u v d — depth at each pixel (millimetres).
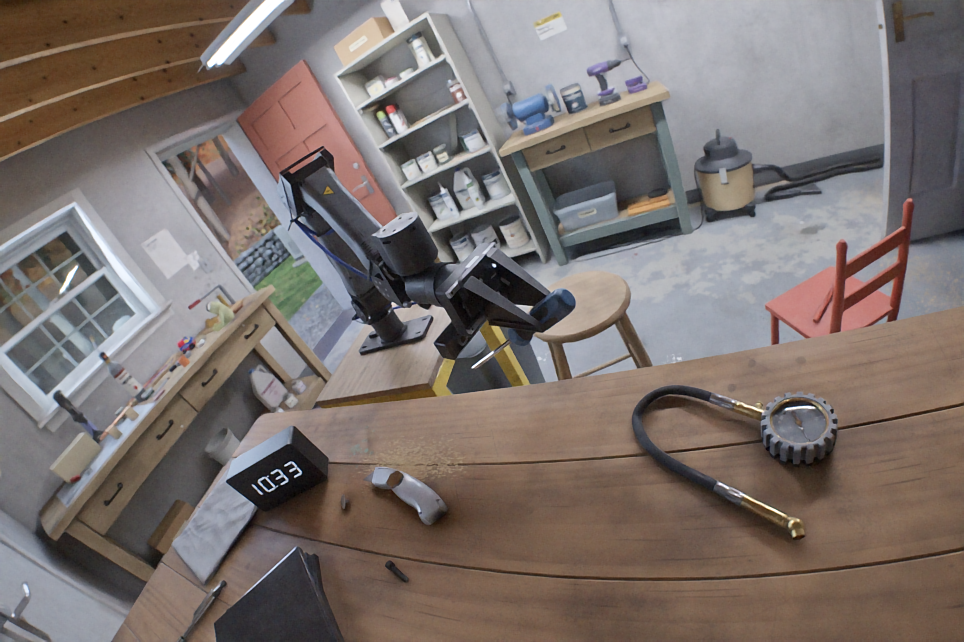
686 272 2010
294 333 2404
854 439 291
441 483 497
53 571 920
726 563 278
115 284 1991
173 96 2298
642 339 1792
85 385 1651
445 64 2367
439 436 570
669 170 2065
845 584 215
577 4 1960
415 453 563
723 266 1902
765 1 1637
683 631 253
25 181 1457
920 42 898
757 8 1676
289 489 588
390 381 755
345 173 2914
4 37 792
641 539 331
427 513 446
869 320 922
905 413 276
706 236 2171
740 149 2074
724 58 1913
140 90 1906
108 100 1727
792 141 2069
